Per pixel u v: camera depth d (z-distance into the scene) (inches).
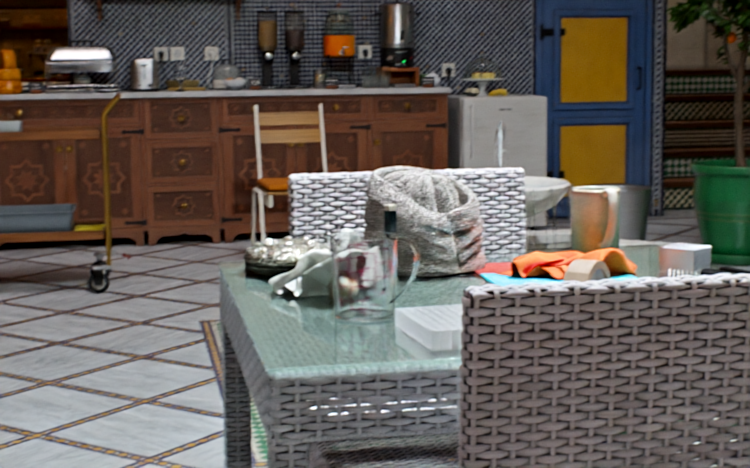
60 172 298.84
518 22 335.99
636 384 51.96
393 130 312.23
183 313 224.47
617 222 89.33
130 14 317.55
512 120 315.32
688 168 375.05
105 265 243.13
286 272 83.06
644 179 347.67
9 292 246.23
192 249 298.42
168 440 150.40
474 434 50.96
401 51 320.76
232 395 88.74
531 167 317.67
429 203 83.24
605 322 51.13
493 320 50.12
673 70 407.66
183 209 305.25
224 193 306.47
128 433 153.35
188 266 274.42
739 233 267.52
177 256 288.27
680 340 52.05
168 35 319.86
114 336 206.57
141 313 224.88
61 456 144.80
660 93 345.59
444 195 84.09
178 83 313.08
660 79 345.11
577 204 89.17
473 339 50.20
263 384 61.42
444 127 314.39
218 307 229.48
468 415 50.85
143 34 318.71
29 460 143.48
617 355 51.64
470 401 50.70
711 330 52.11
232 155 305.90
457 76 334.71
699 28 441.24
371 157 312.01
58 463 142.32
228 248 299.42
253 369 66.07
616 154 345.63
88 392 172.33
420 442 88.34
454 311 66.72
